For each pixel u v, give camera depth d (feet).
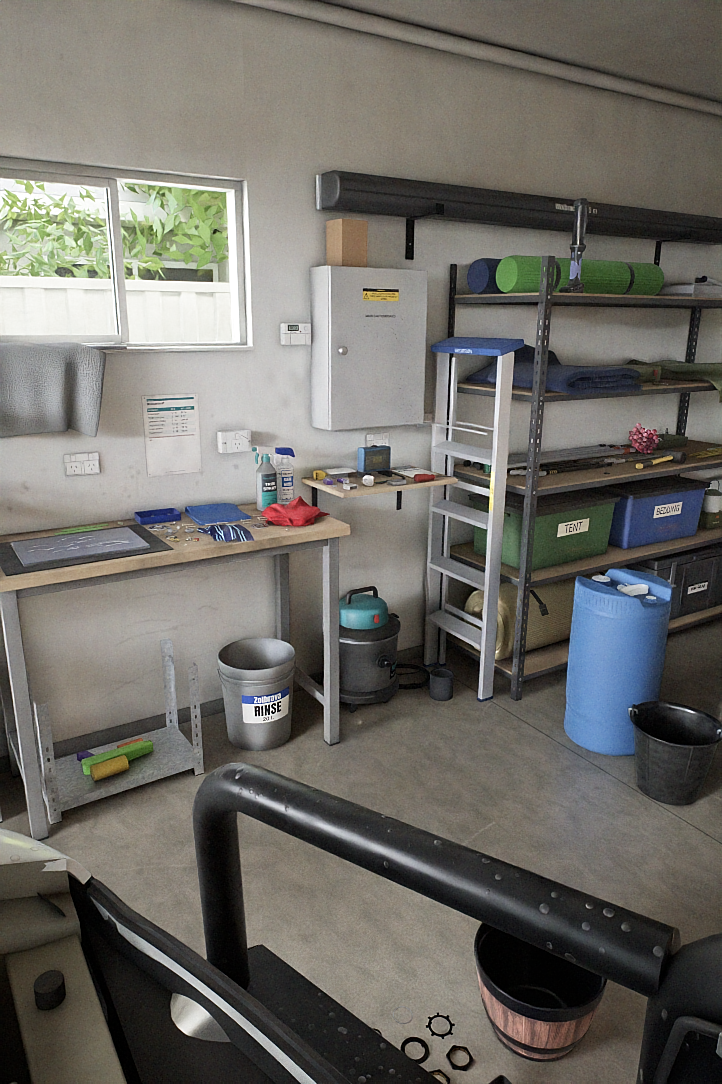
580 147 11.474
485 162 10.633
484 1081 5.451
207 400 9.327
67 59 7.664
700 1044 1.509
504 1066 5.562
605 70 11.118
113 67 7.900
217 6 8.288
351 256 9.426
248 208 9.014
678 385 11.117
